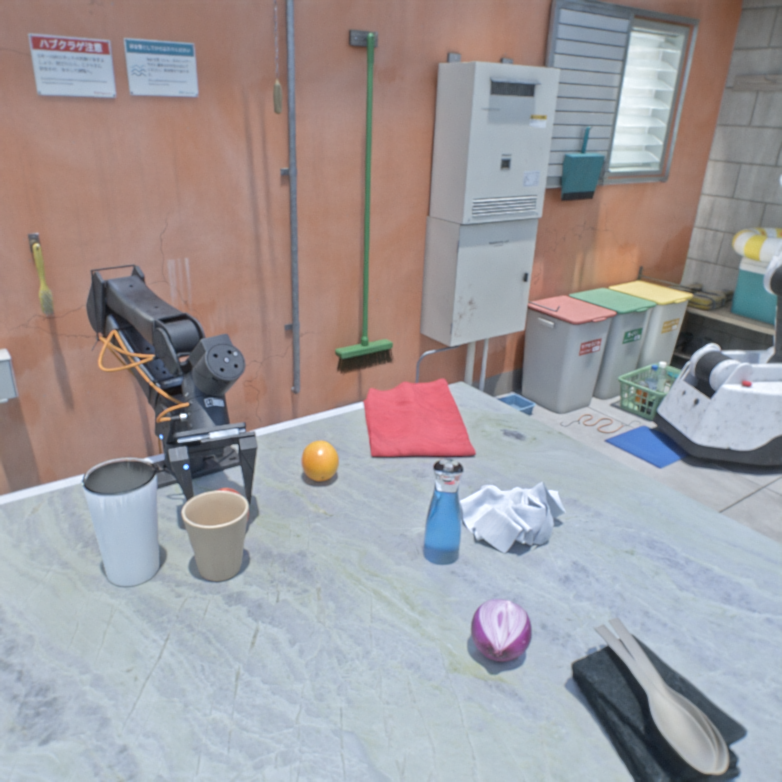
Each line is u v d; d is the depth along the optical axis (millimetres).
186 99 2129
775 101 3605
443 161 2705
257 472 1139
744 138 3774
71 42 1892
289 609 836
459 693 726
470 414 1384
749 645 808
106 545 832
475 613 769
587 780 638
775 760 665
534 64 2923
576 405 3419
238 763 640
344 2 2322
